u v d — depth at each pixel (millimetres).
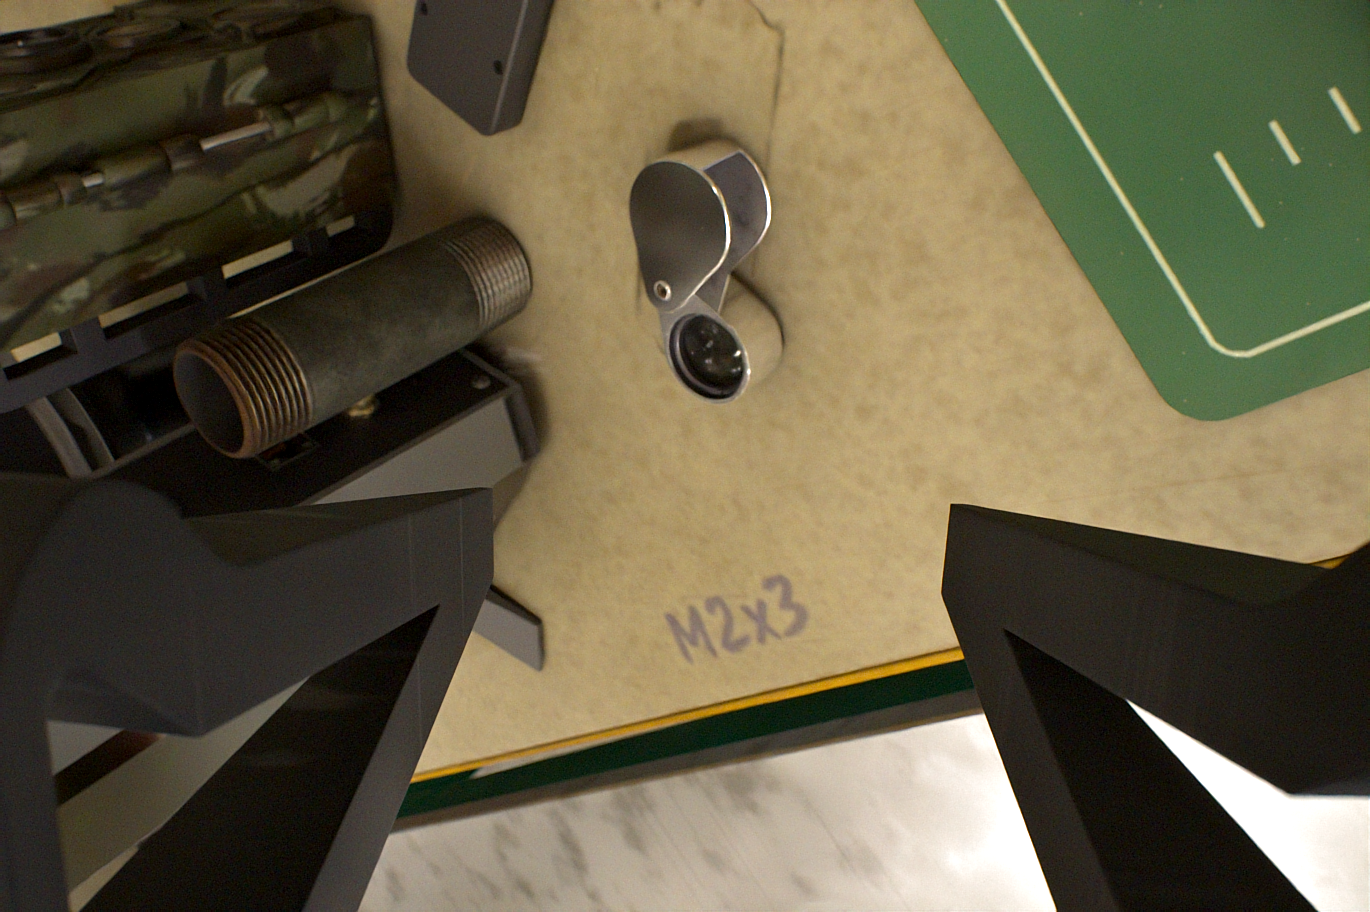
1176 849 86
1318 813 289
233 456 293
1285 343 215
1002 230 243
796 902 452
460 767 525
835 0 243
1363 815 281
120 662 59
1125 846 86
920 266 259
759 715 474
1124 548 89
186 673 65
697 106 278
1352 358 209
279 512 96
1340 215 200
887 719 382
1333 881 295
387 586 95
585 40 290
